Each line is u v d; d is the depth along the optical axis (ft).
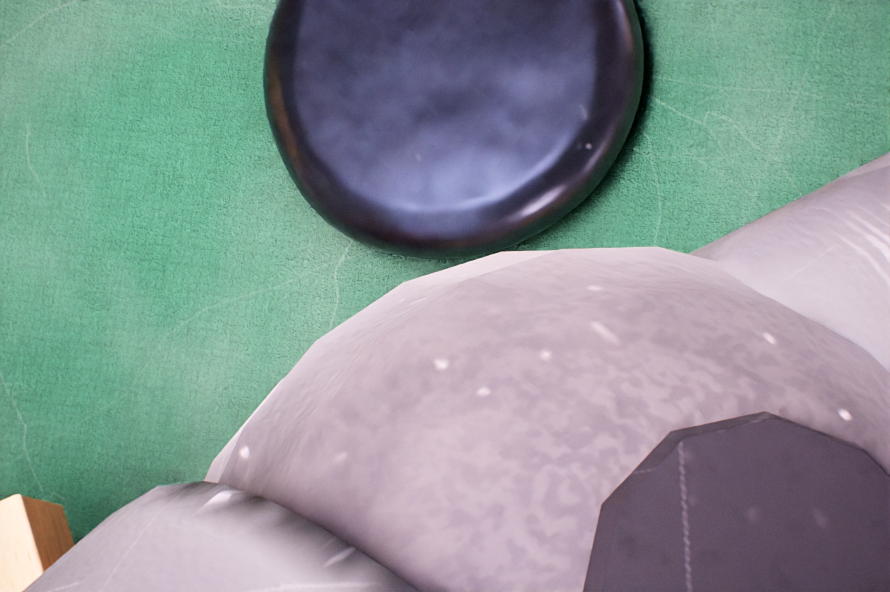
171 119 0.997
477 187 0.914
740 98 0.933
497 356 0.175
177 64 1.002
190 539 0.168
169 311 0.975
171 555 0.167
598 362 0.173
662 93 0.942
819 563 0.167
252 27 0.997
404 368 0.180
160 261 0.982
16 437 0.979
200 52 1.001
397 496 0.169
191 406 0.962
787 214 0.205
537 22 0.924
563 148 0.908
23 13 1.028
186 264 0.978
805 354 0.180
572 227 0.938
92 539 0.181
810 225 0.199
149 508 0.178
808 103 0.925
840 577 0.167
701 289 0.185
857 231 0.197
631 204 0.934
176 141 0.994
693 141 0.934
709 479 0.166
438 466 0.168
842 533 0.168
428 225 0.918
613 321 0.178
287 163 0.948
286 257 0.967
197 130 0.992
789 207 0.211
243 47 0.996
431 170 0.920
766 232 0.200
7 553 0.801
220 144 0.988
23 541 0.801
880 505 0.170
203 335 0.969
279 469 0.182
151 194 0.991
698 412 0.169
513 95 0.919
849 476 0.170
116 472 0.964
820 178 0.917
